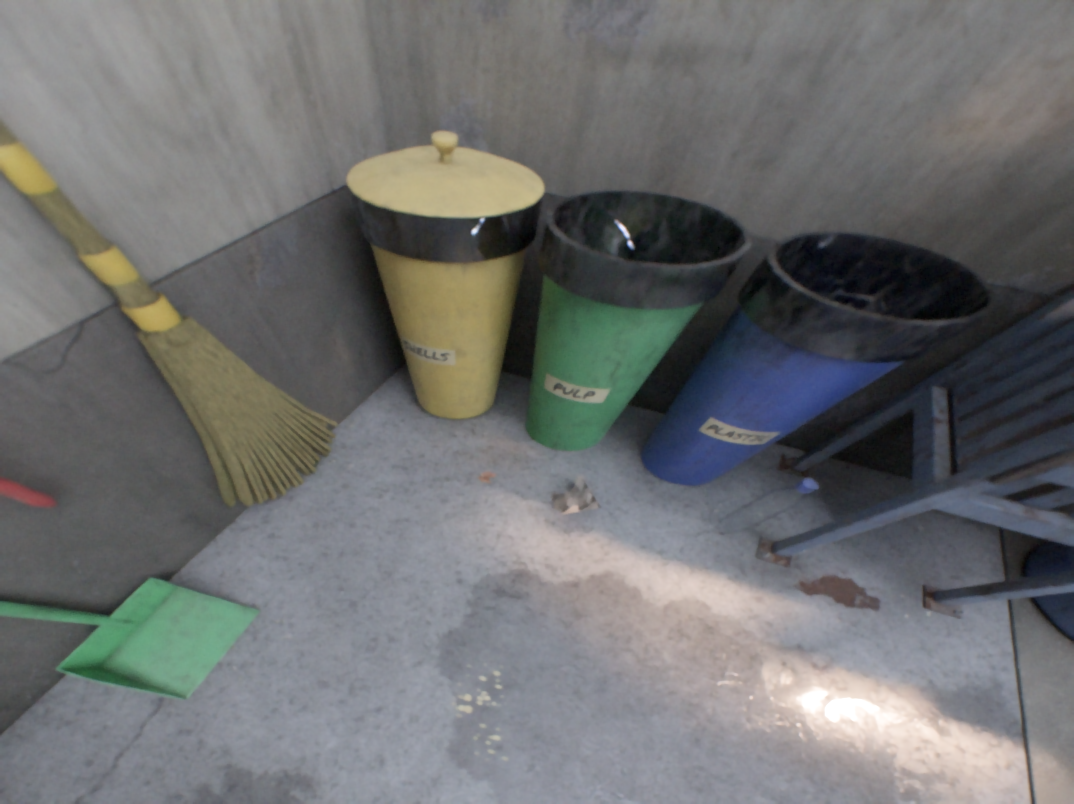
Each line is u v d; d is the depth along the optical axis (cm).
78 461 47.9
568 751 59.8
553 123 54.5
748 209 56.0
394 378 99.3
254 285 55.8
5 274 35.2
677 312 52.7
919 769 60.8
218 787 55.5
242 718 60.0
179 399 53.3
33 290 37.2
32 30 30.1
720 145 51.0
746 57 43.9
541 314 61.2
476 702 62.6
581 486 82.6
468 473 85.4
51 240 36.5
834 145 47.7
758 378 54.7
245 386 57.0
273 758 57.6
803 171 50.7
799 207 54.0
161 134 39.4
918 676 68.0
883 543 81.3
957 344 62.7
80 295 40.3
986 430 56.9
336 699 61.9
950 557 80.4
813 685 66.4
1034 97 40.3
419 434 90.3
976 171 45.9
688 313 54.3
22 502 45.0
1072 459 39.4
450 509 80.5
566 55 48.3
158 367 50.3
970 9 37.1
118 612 60.7
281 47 44.3
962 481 48.1
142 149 38.7
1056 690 67.4
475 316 64.1
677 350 80.1
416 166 49.7
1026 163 44.2
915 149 46.0
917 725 64.0
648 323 53.5
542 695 63.6
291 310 63.4
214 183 45.4
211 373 51.7
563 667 65.9
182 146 41.3
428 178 48.2
